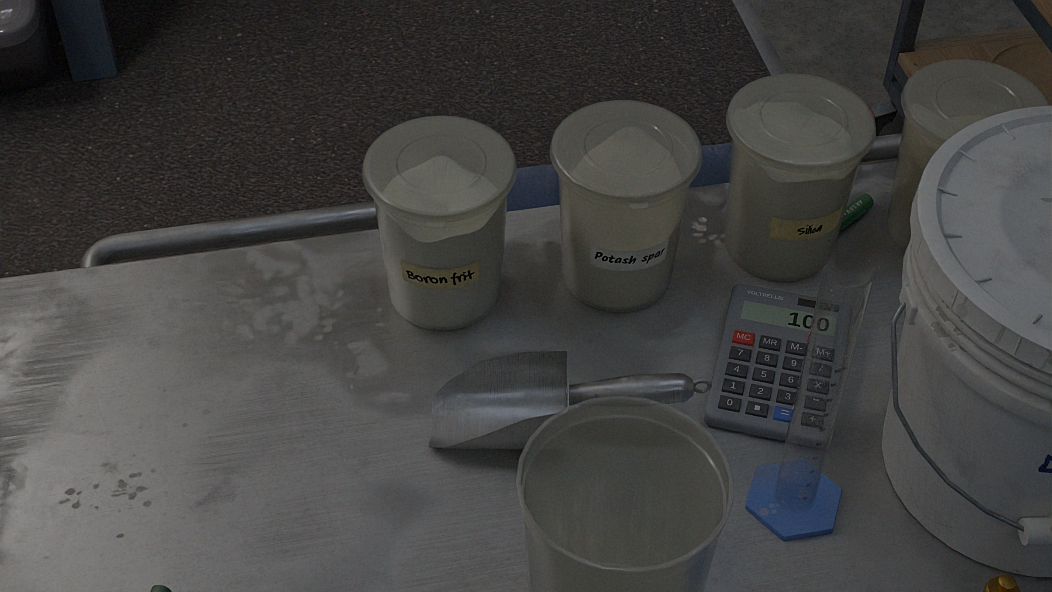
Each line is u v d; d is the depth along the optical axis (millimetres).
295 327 1190
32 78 2797
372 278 1230
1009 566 1023
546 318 1199
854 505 1070
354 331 1188
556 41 2972
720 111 2817
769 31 3002
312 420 1122
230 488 1076
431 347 1176
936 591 1019
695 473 1089
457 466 1092
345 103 2825
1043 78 2510
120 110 2804
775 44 2970
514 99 2838
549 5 3061
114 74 2870
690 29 3005
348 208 1318
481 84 2871
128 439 1107
